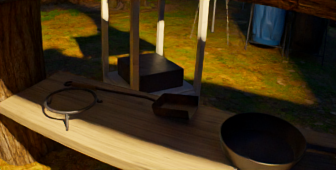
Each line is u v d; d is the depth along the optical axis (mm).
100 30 3168
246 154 611
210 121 756
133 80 1149
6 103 777
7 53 786
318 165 566
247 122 710
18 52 821
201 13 1210
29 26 835
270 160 587
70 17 4033
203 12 1198
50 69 1936
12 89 842
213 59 2302
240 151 622
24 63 853
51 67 1976
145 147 634
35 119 708
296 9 270
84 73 1886
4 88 818
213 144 655
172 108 804
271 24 2460
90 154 630
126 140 655
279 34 2538
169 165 577
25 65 858
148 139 665
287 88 1809
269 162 581
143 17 4054
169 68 1344
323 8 249
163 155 609
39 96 839
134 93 899
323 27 2285
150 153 614
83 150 636
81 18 3930
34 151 980
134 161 583
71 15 4181
